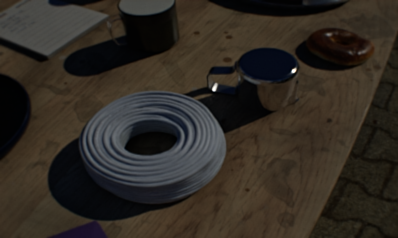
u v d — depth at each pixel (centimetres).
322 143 60.0
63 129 63.4
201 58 72.6
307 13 80.6
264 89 59.2
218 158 55.1
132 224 52.7
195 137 54.7
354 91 66.4
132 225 52.6
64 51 75.5
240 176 57.0
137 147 60.7
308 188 55.3
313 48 70.7
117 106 58.8
